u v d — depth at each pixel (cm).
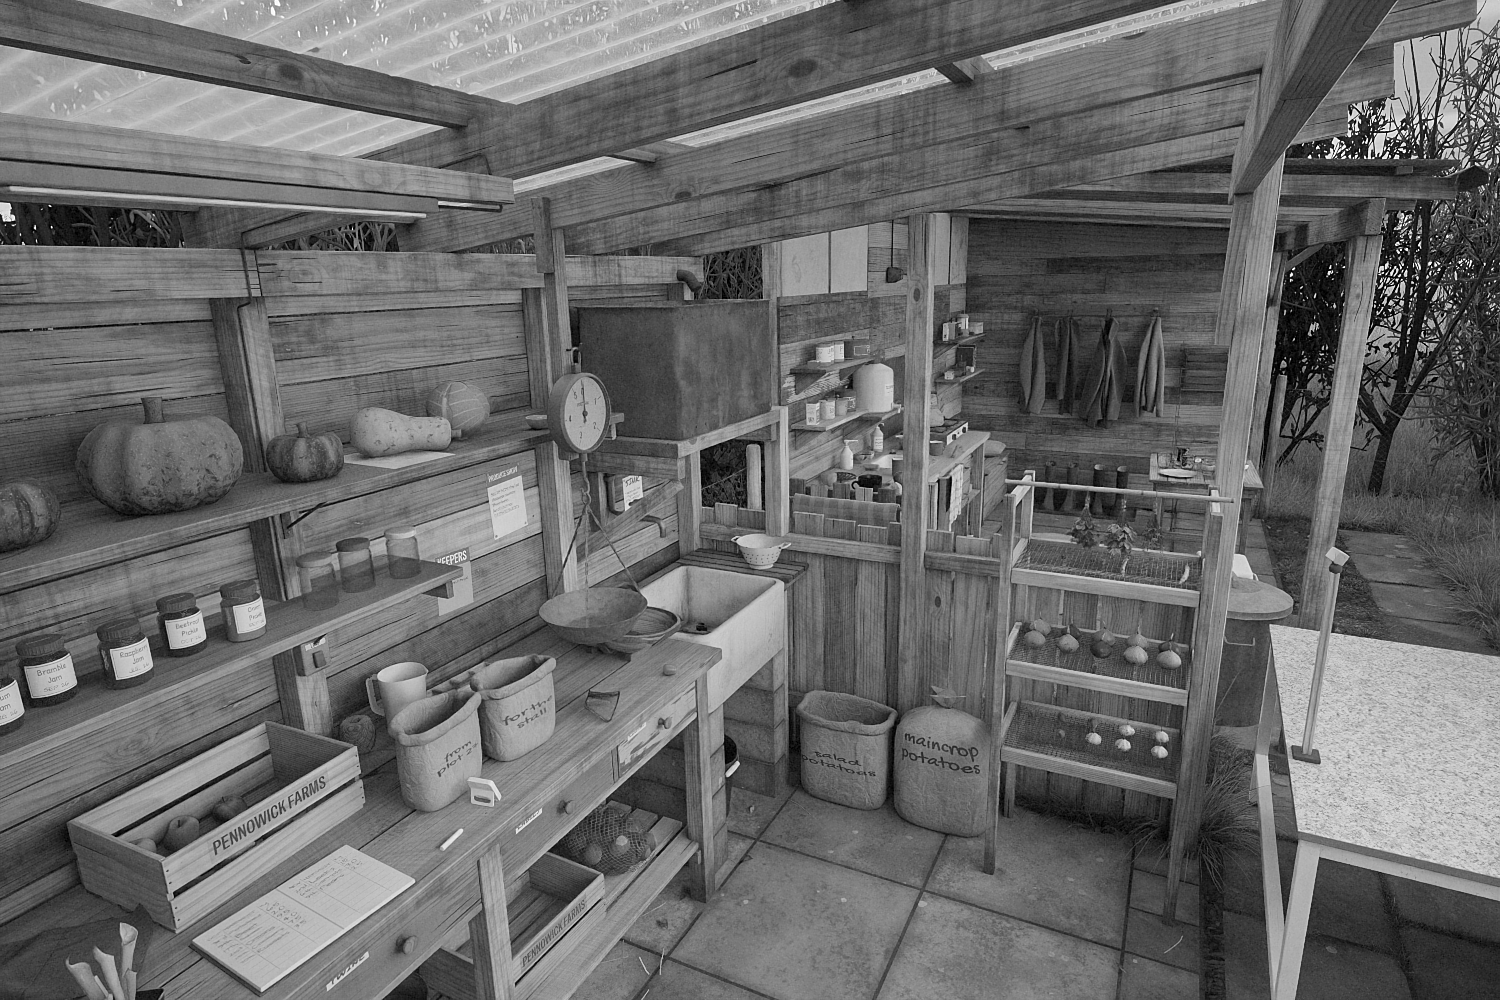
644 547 330.5
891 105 159.8
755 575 318.7
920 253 281.1
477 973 186.1
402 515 225.1
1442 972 240.2
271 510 155.3
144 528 140.9
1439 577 515.2
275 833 163.5
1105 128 197.1
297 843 167.5
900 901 272.2
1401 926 257.2
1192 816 284.2
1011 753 269.6
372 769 197.1
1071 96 146.1
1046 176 260.2
